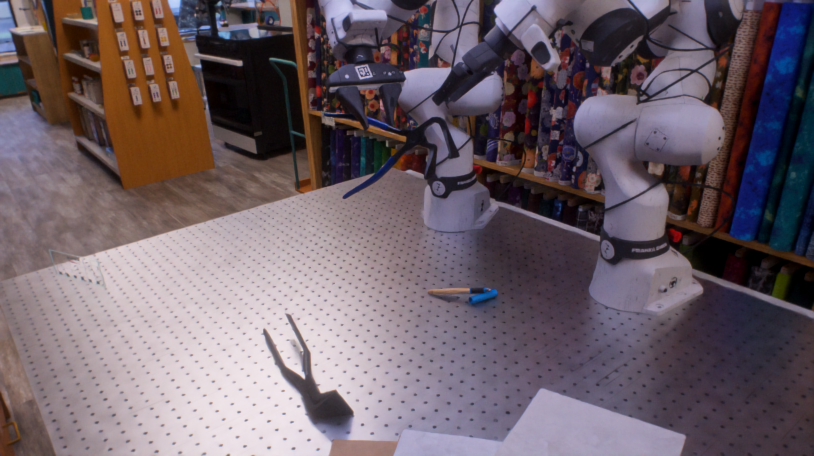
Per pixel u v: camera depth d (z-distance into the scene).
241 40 4.389
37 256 3.352
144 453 0.864
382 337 1.108
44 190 4.390
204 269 1.388
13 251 3.428
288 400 0.958
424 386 0.976
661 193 1.084
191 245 1.512
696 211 1.641
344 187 1.852
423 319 1.157
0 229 3.740
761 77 1.440
